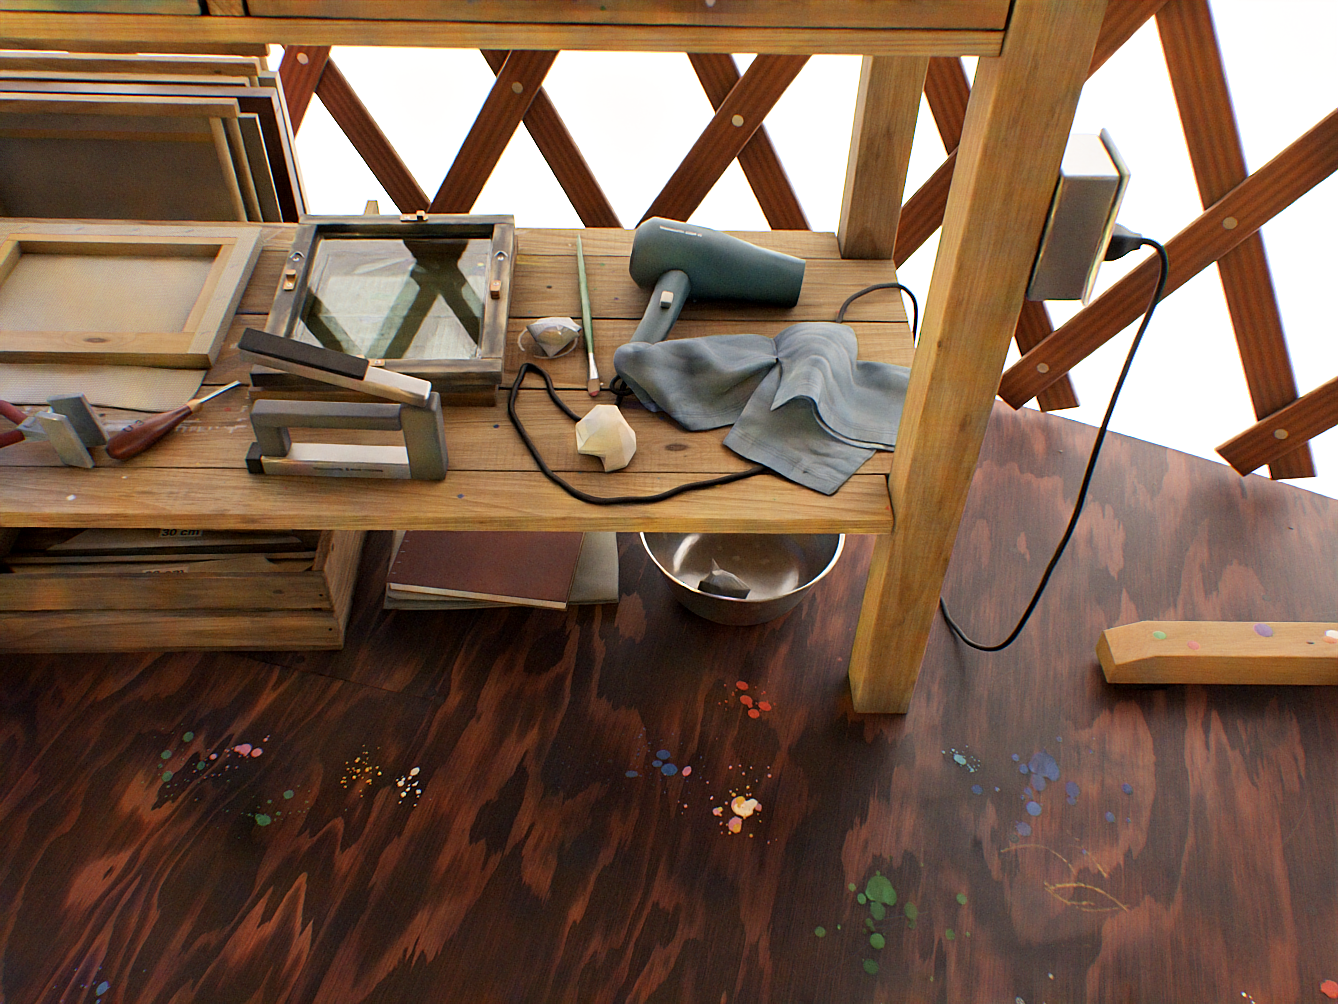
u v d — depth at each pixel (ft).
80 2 2.511
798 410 3.871
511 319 4.309
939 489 3.523
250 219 5.292
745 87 4.927
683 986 3.596
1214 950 3.716
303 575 4.181
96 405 3.917
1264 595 4.760
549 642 4.515
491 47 2.598
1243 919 3.790
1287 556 4.915
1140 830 4.004
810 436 3.834
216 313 4.189
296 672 4.392
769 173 5.191
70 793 4.021
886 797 4.070
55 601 4.232
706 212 5.526
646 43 2.594
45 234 4.520
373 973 3.606
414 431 3.558
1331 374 4.863
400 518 3.603
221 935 3.681
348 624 4.557
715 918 3.750
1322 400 4.823
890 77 4.138
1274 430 5.000
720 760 4.160
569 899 3.785
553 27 2.568
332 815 3.979
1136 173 4.693
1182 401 5.235
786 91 5.012
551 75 5.283
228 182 4.833
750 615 4.412
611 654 4.480
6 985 3.565
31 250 4.518
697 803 4.038
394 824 3.960
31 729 4.197
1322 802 4.097
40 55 4.845
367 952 3.651
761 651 4.505
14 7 2.518
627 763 4.144
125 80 4.717
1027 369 5.325
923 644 4.034
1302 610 4.709
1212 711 4.355
